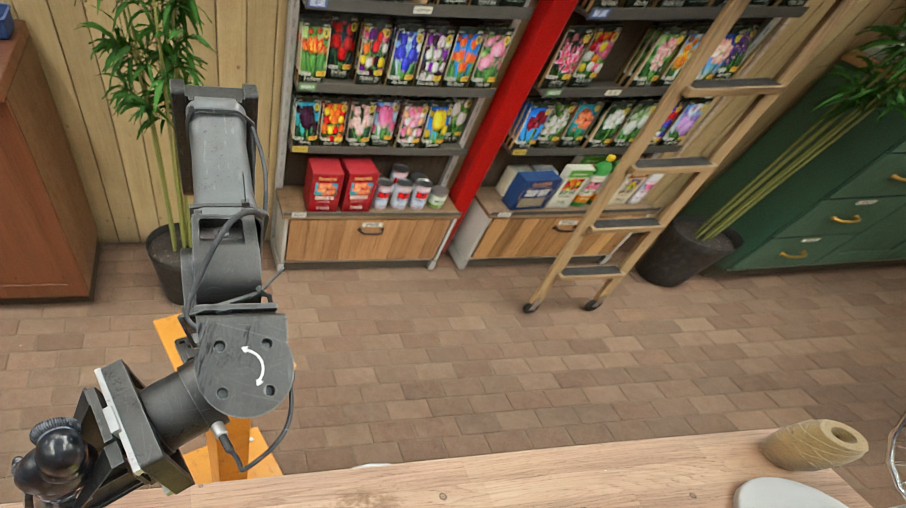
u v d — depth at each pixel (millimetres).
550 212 2179
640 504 674
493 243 2301
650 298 2444
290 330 2042
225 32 1599
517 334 2180
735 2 1390
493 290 2361
